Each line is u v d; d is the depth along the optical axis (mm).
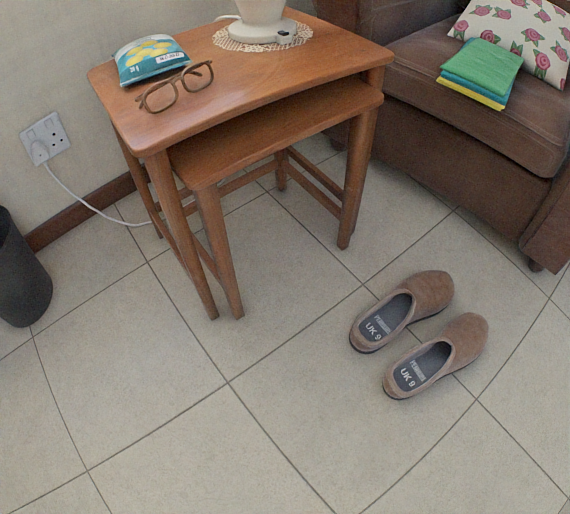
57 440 671
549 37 703
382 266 942
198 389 765
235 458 678
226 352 816
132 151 432
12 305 750
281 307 881
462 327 761
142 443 688
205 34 645
